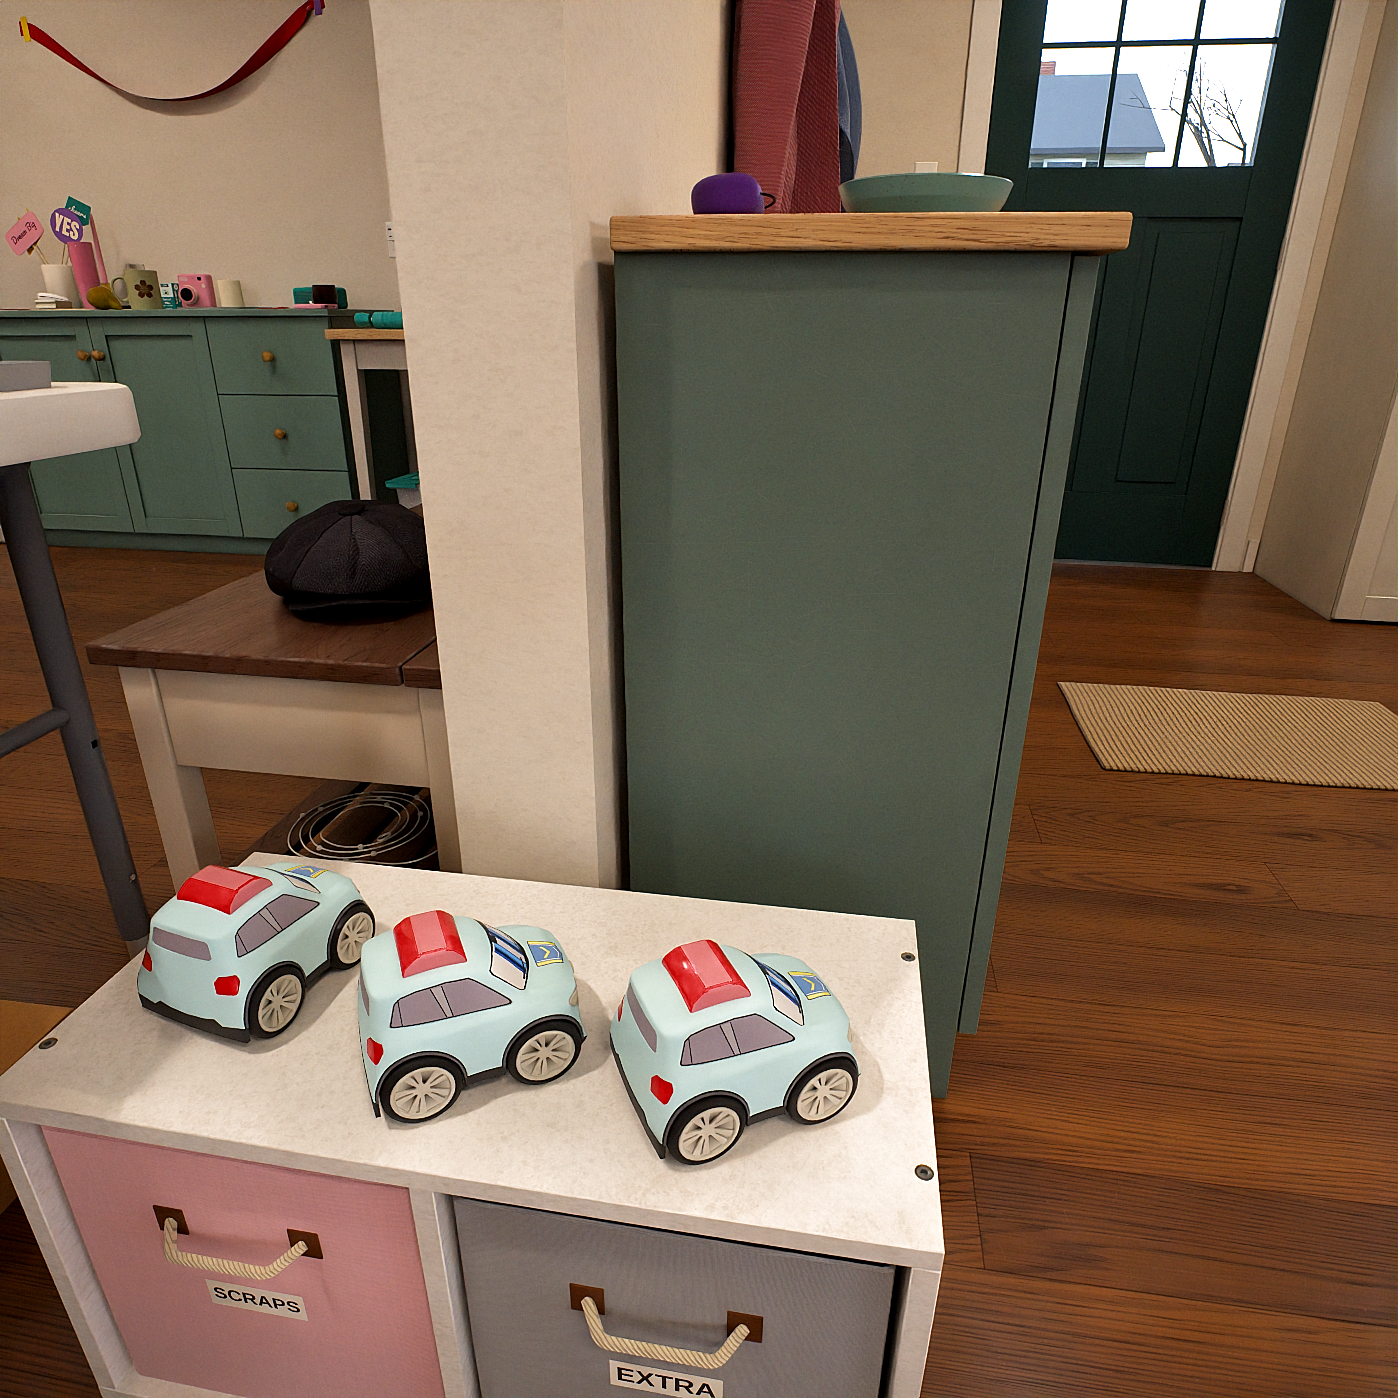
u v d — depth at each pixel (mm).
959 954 910
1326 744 1812
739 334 723
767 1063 534
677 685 849
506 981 574
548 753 830
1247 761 1739
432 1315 585
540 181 649
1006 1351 739
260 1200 587
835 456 747
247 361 2945
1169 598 2797
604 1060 611
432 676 911
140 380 3039
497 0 610
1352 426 2536
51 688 706
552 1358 595
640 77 821
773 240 680
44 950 1203
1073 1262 811
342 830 1208
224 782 1648
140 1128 558
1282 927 1267
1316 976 1170
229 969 597
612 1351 581
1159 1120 957
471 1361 622
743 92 1266
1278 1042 1062
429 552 774
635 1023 547
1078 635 2457
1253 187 2699
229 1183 585
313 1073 598
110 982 678
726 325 722
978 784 837
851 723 834
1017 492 734
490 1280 574
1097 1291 786
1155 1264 808
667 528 793
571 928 745
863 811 867
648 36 839
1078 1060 1036
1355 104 2576
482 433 727
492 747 838
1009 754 822
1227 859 1429
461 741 841
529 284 678
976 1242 829
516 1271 566
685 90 1021
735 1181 525
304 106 3042
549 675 800
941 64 2707
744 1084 529
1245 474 2983
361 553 1038
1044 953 1214
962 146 2766
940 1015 943
